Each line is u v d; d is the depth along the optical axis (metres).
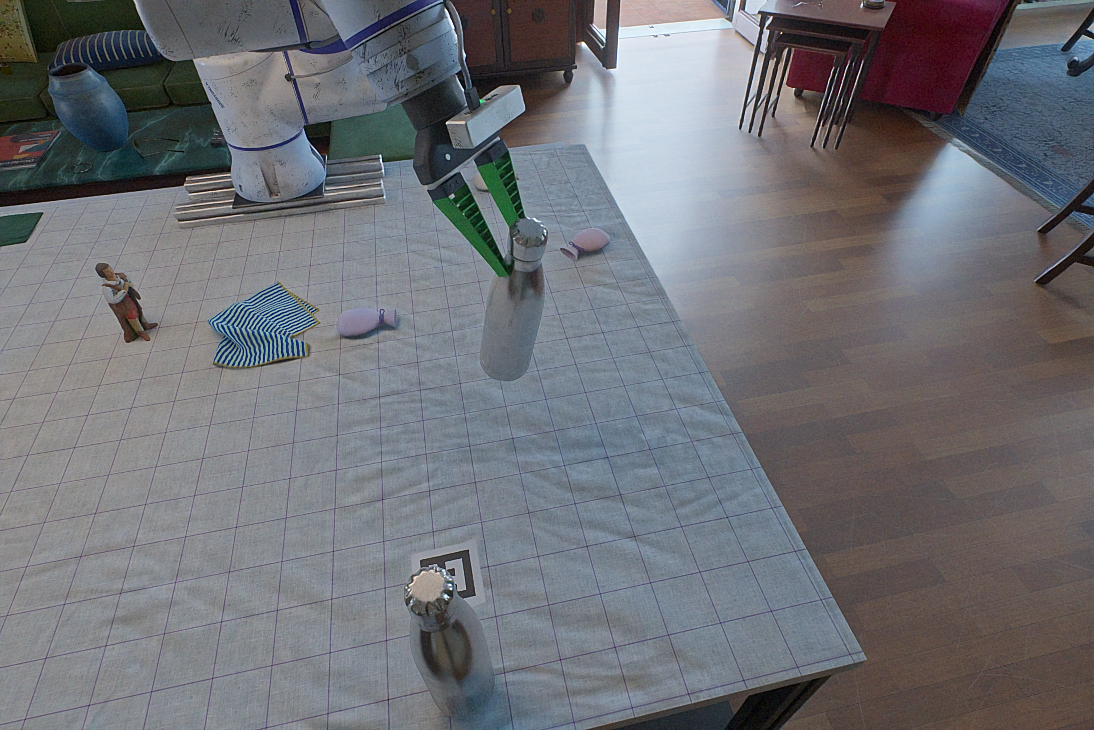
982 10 2.862
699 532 0.811
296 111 1.235
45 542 0.818
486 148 0.649
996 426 1.879
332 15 0.538
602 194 1.406
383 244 1.283
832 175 2.943
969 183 2.869
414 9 0.526
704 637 0.717
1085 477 1.747
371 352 1.059
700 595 0.752
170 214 1.379
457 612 0.527
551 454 0.903
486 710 0.668
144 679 0.696
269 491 0.867
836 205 2.758
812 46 2.839
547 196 1.404
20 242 1.308
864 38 2.745
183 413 0.970
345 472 0.887
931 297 2.306
